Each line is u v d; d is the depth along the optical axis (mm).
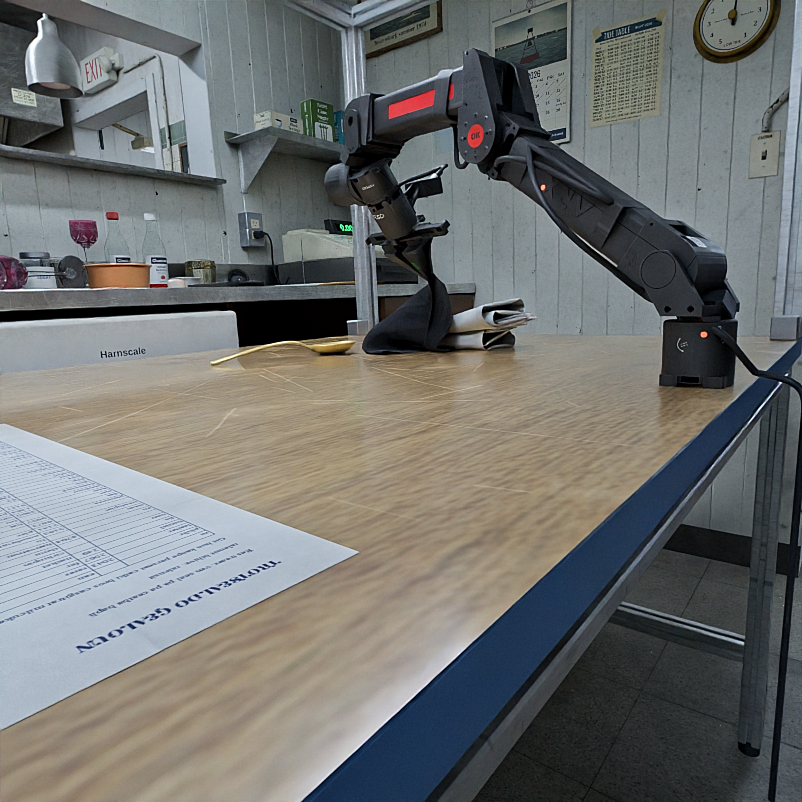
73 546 225
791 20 1495
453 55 2082
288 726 125
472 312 894
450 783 173
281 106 2190
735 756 1072
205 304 1415
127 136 5884
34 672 147
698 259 492
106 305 1118
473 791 182
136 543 225
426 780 140
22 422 483
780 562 1725
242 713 130
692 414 410
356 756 118
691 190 1699
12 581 197
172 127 3158
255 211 2135
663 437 351
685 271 495
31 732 127
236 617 170
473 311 892
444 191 2201
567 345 956
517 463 310
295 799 107
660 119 1716
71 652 155
